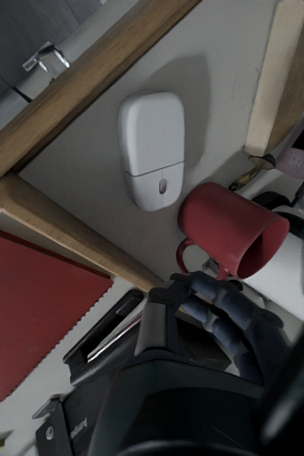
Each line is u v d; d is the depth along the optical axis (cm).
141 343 9.1
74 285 22.7
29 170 15.9
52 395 34.4
